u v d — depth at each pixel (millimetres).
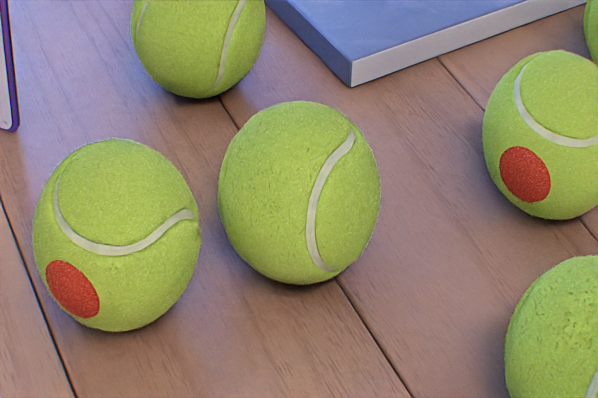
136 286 429
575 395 389
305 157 447
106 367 453
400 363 461
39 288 482
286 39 622
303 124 455
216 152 551
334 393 448
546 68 493
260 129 459
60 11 635
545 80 489
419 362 461
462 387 453
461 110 583
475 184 542
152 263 429
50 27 623
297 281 469
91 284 427
